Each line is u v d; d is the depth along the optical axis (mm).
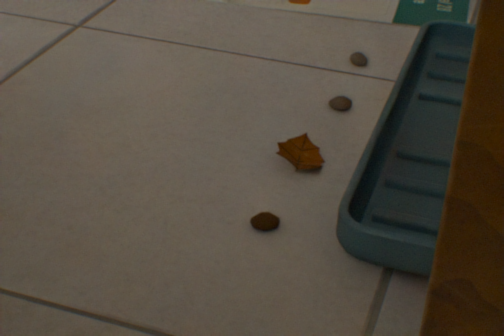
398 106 543
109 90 588
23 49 641
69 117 554
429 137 517
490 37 272
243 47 657
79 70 614
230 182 493
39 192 479
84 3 725
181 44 661
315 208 473
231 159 515
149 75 610
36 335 381
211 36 673
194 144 529
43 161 507
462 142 295
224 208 471
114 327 387
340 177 502
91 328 386
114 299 404
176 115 560
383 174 480
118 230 450
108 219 459
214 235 449
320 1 742
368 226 437
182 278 418
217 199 478
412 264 407
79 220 457
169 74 613
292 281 419
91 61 627
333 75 619
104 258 430
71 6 718
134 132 540
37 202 470
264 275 422
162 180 493
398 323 395
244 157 518
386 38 680
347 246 418
